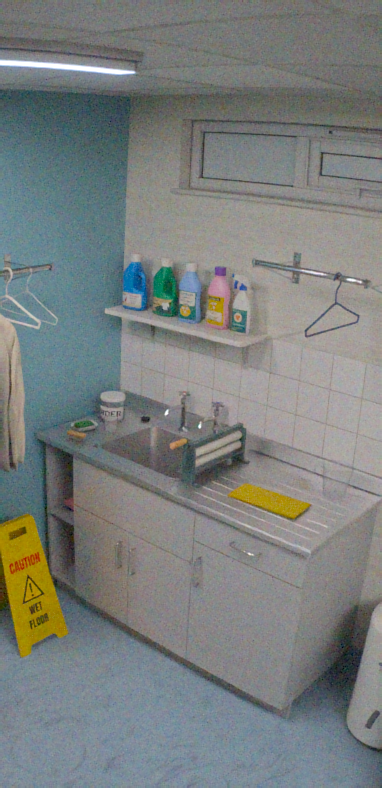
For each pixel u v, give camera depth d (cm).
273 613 271.7
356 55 151.3
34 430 347.2
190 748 270.5
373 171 275.7
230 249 319.5
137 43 159.4
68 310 344.7
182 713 291.1
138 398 376.5
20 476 347.3
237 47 158.8
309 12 108.7
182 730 280.8
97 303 357.9
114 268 360.5
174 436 350.1
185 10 115.9
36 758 258.1
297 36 135.3
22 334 327.1
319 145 286.7
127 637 340.9
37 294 327.8
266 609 273.7
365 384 289.6
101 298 359.1
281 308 309.0
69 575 368.9
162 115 326.8
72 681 306.9
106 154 336.0
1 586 339.0
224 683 308.5
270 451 327.8
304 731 280.7
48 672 311.4
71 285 342.0
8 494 344.1
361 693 266.6
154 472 307.8
